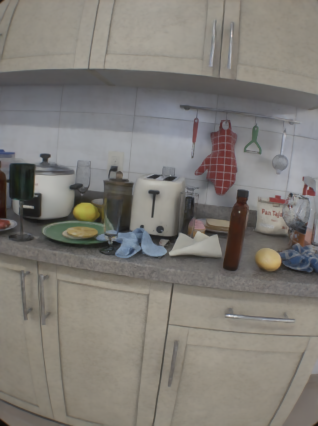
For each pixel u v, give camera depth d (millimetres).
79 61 997
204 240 882
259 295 821
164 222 1004
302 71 931
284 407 896
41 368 960
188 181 1362
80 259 811
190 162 1346
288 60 929
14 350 969
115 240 888
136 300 870
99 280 862
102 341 912
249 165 1320
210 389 911
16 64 1019
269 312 828
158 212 1000
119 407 968
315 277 806
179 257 879
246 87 1045
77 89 1332
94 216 1111
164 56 974
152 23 953
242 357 874
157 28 955
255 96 1186
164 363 896
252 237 1166
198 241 917
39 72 1064
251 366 878
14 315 934
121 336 901
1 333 960
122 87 1311
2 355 984
